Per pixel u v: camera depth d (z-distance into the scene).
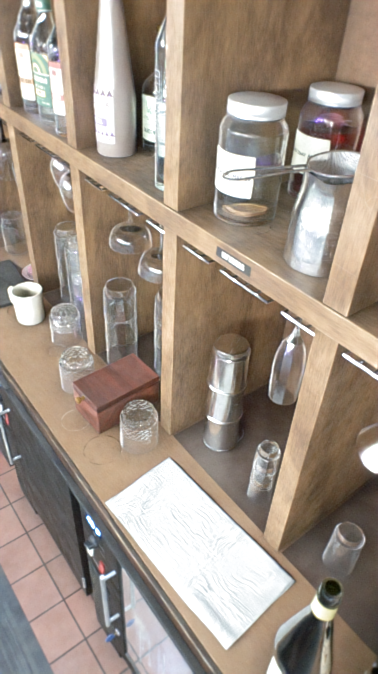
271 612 0.859
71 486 1.069
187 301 0.946
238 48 0.726
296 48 0.792
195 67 0.699
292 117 0.865
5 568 1.801
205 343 1.050
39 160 1.342
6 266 1.659
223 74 0.734
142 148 1.047
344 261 0.582
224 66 0.728
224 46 0.710
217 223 0.791
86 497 1.049
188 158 0.774
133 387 1.145
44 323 1.452
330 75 0.868
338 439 0.824
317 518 0.992
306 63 0.821
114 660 1.591
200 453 1.114
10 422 1.608
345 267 0.583
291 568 0.921
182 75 0.694
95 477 1.054
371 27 0.800
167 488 1.039
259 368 1.243
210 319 1.018
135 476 1.060
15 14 1.134
